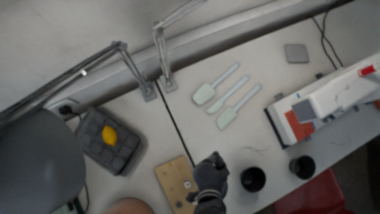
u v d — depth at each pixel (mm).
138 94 813
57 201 198
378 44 885
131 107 802
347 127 796
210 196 431
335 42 880
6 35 351
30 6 323
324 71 847
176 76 830
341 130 793
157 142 776
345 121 801
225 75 825
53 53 468
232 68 833
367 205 1410
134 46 625
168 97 812
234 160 765
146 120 792
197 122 793
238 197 736
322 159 767
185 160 750
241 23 703
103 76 643
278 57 855
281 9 720
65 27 412
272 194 739
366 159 1486
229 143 778
